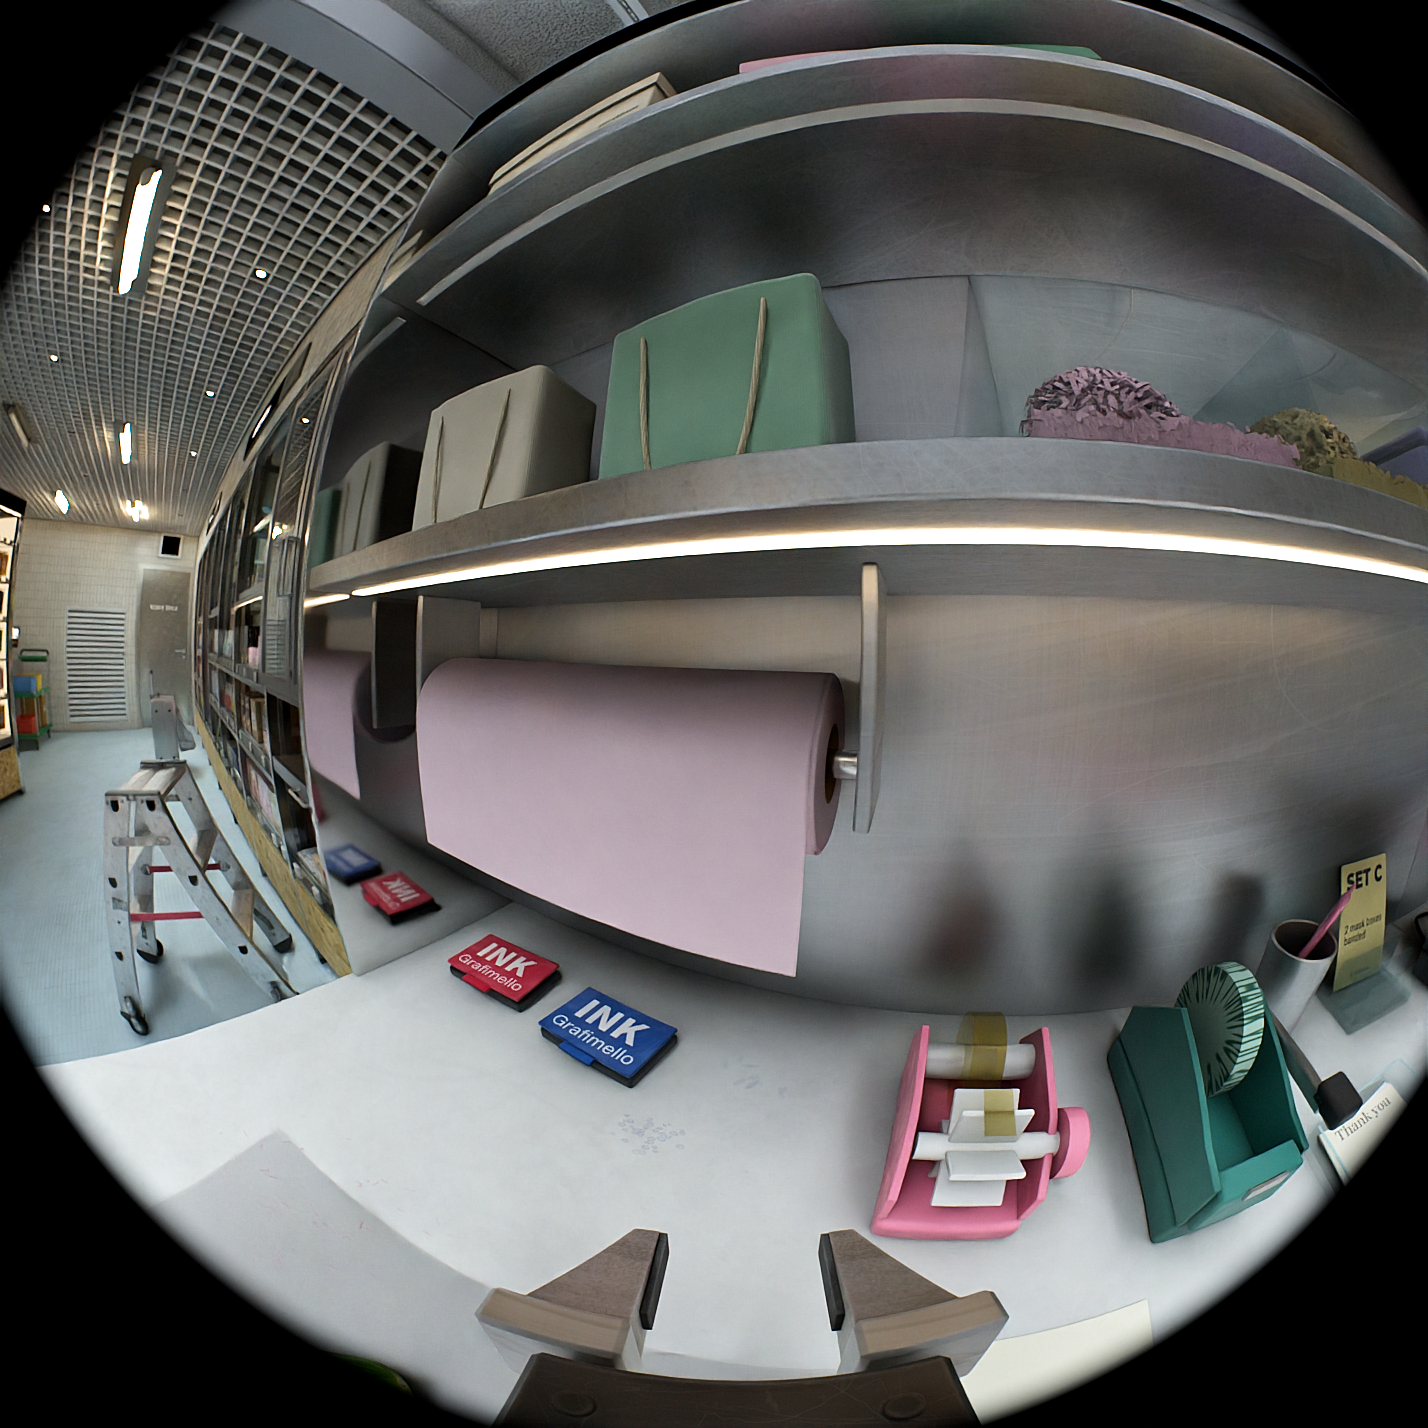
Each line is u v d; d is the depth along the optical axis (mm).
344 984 238
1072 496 94
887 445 112
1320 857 144
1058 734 266
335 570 236
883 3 110
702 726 214
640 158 190
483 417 288
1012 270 259
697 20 149
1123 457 87
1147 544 114
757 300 202
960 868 287
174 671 3020
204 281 552
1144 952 219
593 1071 229
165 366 778
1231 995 100
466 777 274
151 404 929
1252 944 168
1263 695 194
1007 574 204
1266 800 185
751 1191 136
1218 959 183
